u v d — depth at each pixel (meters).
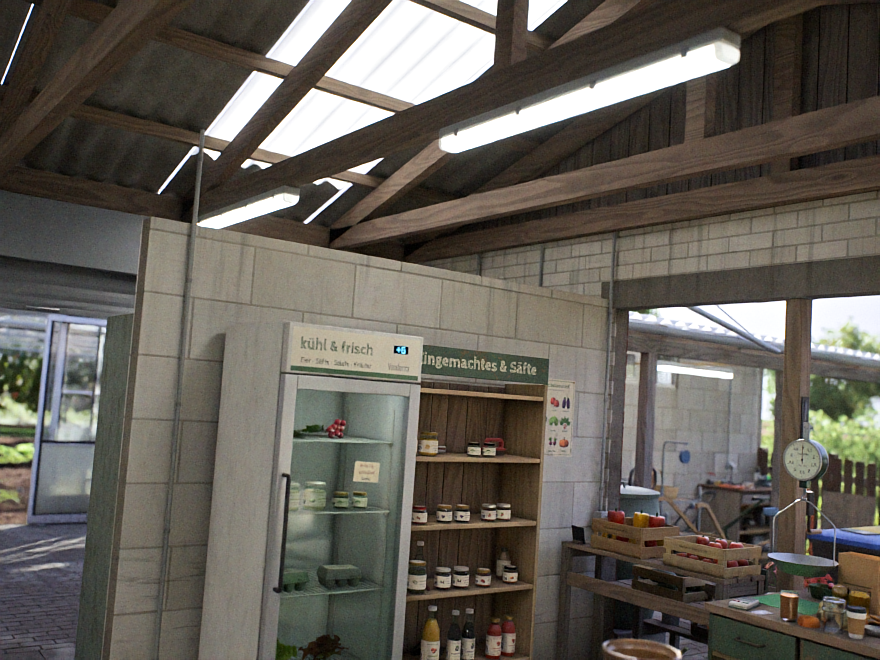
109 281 5.256
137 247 5.235
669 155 3.808
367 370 3.256
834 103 4.013
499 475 4.384
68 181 5.202
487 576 3.975
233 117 5.043
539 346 4.624
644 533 4.216
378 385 3.285
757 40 4.385
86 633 3.673
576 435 4.781
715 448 10.414
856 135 3.122
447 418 4.196
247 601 3.110
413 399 3.381
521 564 4.195
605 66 2.644
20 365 25.630
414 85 4.888
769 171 4.255
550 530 4.640
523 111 2.923
